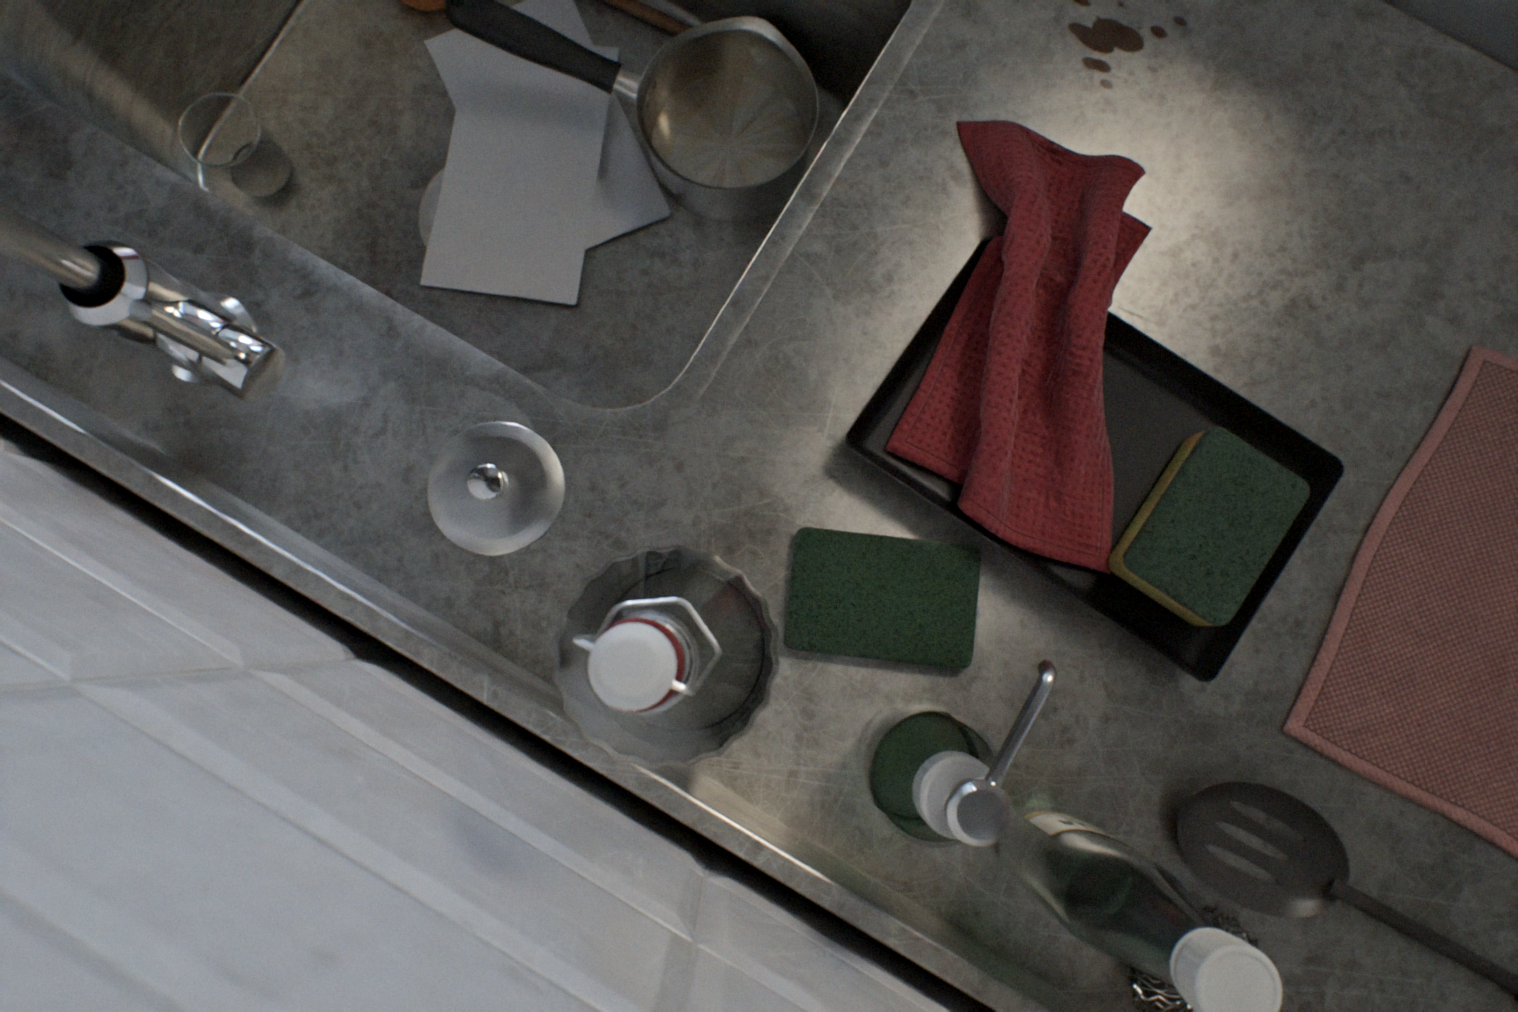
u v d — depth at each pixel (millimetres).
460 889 303
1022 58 624
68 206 607
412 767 393
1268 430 582
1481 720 571
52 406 528
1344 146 618
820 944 482
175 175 611
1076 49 625
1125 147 617
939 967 482
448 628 559
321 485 586
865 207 611
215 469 587
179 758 280
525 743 527
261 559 506
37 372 594
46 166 610
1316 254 609
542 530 579
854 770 567
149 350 540
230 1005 193
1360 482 590
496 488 558
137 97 764
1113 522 584
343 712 403
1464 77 624
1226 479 554
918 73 622
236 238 605
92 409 591
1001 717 571
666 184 817
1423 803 564
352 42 858
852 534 576
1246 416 583
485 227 832
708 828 490
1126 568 553
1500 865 562
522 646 575
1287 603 581
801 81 797
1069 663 576
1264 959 349
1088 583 580
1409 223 612
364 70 855
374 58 856
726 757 567
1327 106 621
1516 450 592
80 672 302
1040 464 584
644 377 821
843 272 605
